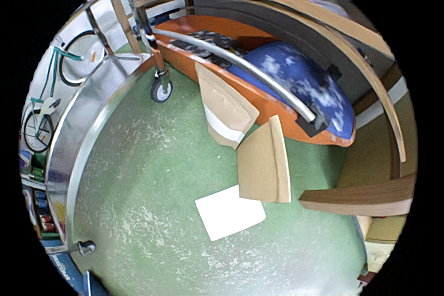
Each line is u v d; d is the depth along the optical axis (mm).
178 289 251
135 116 434
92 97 236
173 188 364
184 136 409
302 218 333
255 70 196
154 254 297
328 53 280
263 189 226
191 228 331
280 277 264
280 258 294
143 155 391
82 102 236
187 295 242
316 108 178
